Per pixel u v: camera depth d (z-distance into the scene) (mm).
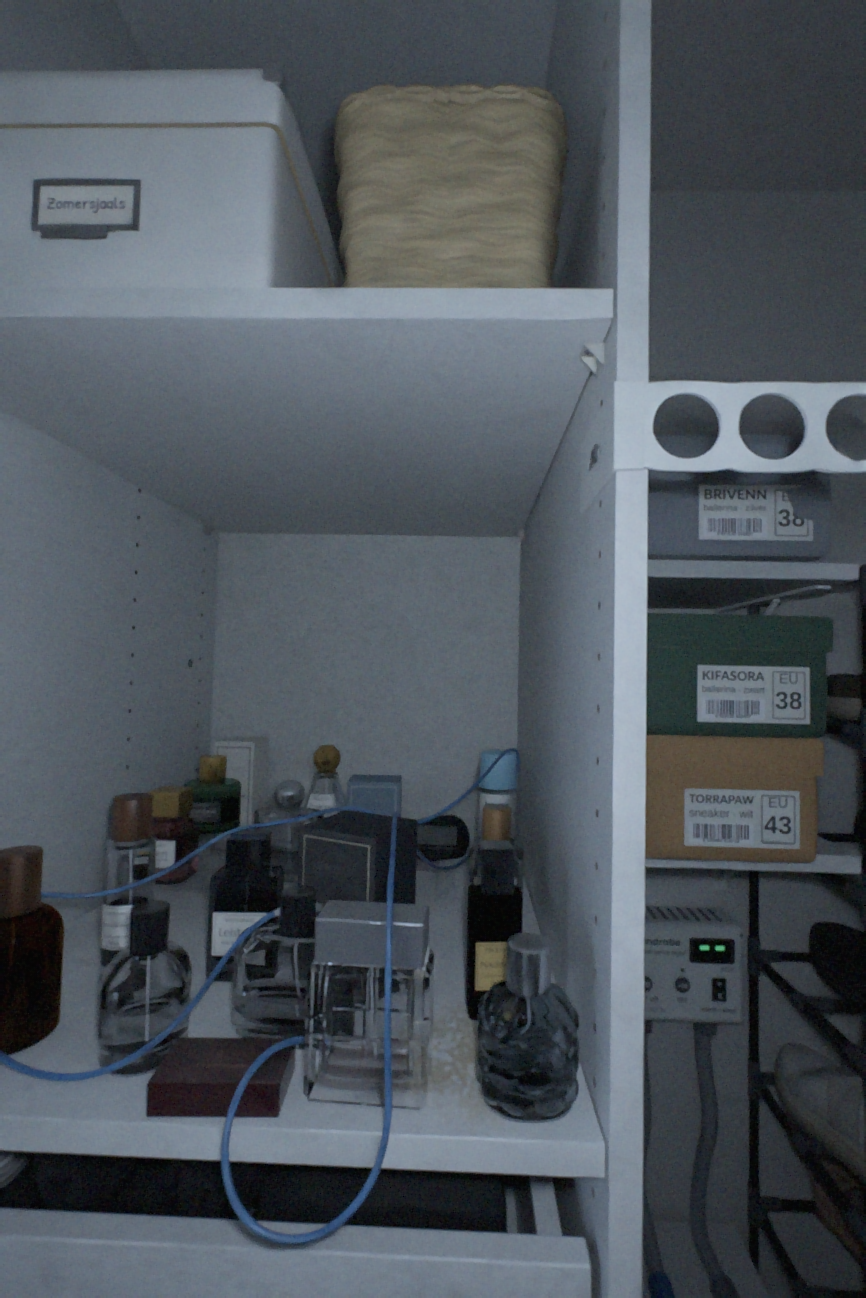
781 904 894
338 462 593
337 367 406
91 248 382
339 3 624
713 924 829
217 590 913
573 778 442
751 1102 846
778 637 581
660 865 609
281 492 698
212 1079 340
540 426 496
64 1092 355
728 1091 884
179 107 379
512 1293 330
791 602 913
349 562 909
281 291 350
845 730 651
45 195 383
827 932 798
